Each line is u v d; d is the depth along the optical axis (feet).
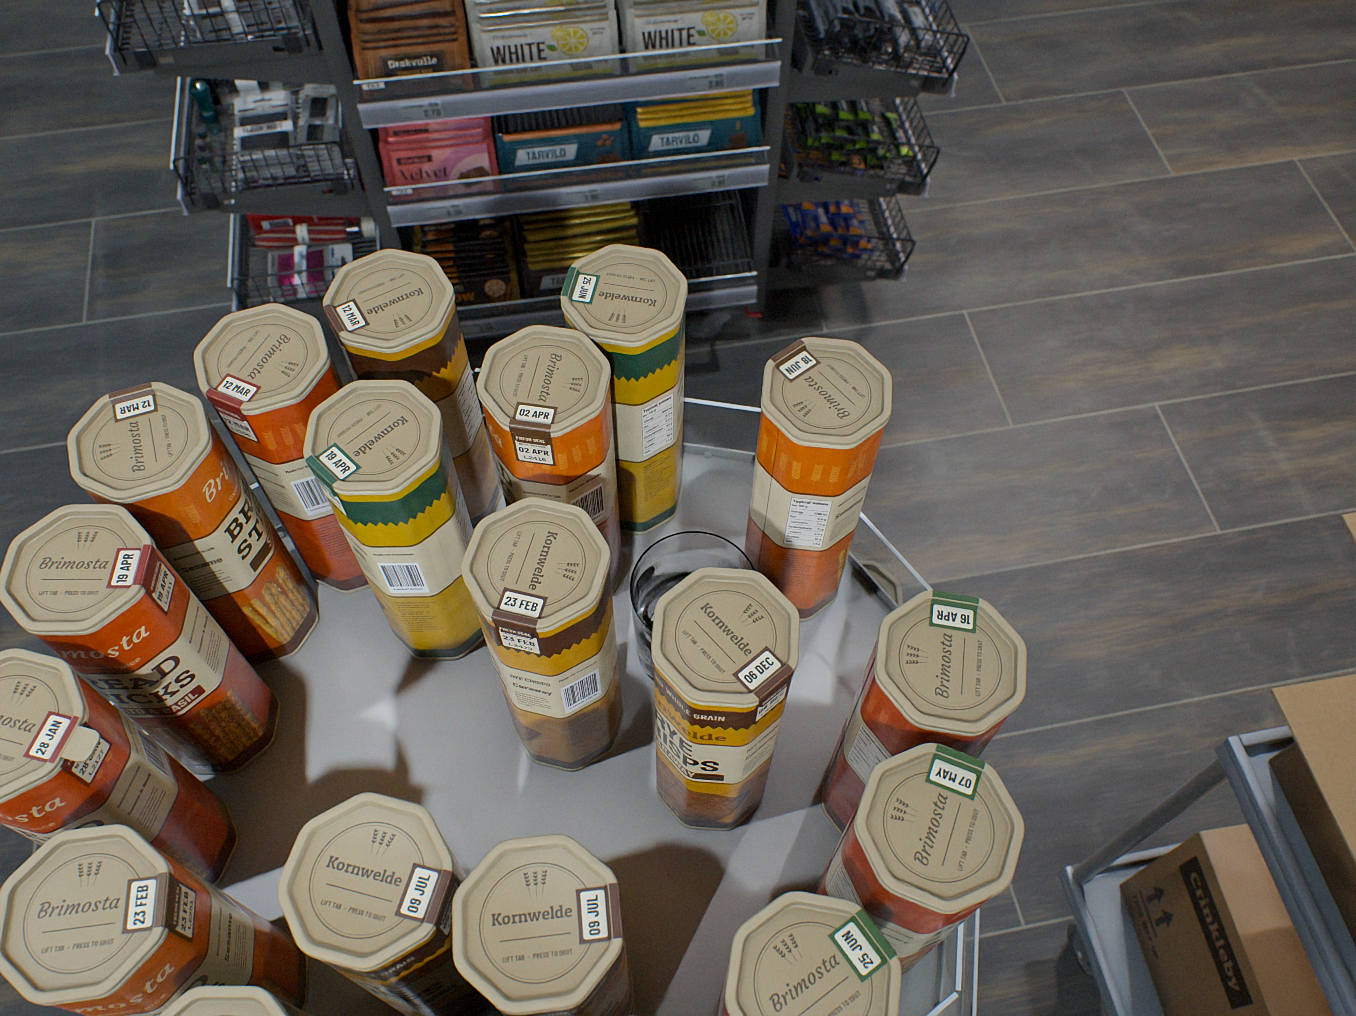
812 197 6.779
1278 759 3.678
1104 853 4.845
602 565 1.957
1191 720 6.368
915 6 6.357
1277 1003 4.151
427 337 2.231
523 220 6.693
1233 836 4.461
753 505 2.449
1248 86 9.114
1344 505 7.104
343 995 2.323
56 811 1.865
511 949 1.648
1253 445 7.329
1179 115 8.930
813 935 1.663
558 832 2.498
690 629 1.912
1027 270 8.079
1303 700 2.919
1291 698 2.919
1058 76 9.151
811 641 2.739
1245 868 4.398
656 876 2.452
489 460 2.772
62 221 8.217
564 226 6.708
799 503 2.298
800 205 7.112
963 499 7.095
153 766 2.072
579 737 2.407
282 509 2.483
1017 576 6.821
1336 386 7.580
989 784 1.778
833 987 1.627
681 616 1.924
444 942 1.760
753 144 6.064
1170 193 8.488
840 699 2.664
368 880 1.696
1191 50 9.335
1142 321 7.850
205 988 1.605
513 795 2.539
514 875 1.702
